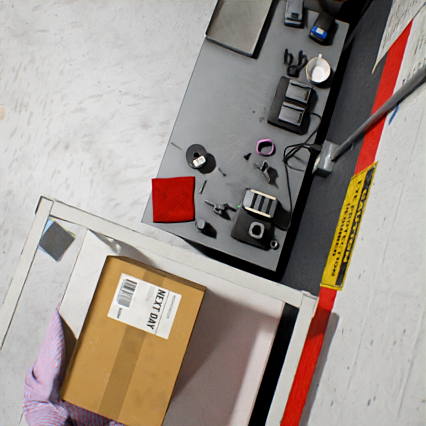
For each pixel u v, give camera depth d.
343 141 1.488
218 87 1.880
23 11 2.881
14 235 2.704
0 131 2.783
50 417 1.086
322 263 1.232
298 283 1.485
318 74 1.880
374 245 0.849
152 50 2.847
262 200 1.703
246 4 1.921
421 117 0.811
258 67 1.891
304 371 1.058
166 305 1.009
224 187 1.828
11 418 2.574
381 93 1.170
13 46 2.852
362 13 1.981
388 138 0.979
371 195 0.972
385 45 1.295
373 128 1.140
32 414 1.150
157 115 2.795
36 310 2.649
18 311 2.649
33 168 2.754
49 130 2.783
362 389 0.688
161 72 2.829
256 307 1.205
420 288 0.604
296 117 1.818
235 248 1.798
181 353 0.997
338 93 1.948
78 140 2.776
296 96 1.829
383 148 0.993
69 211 0.885
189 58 2.841
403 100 0.951
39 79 2.824
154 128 2.785
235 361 1.188
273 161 1.841
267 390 1.426
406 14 1.159
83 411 1.040
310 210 1.712
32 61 2.839
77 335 1.196
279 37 1.907
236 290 1.211
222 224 1.810
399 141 0.895
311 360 1.029
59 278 2.672
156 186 1.820
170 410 1.173
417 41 0.982
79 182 2.743
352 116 1.468
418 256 0.642
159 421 0.979
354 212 1.061
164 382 0.989
